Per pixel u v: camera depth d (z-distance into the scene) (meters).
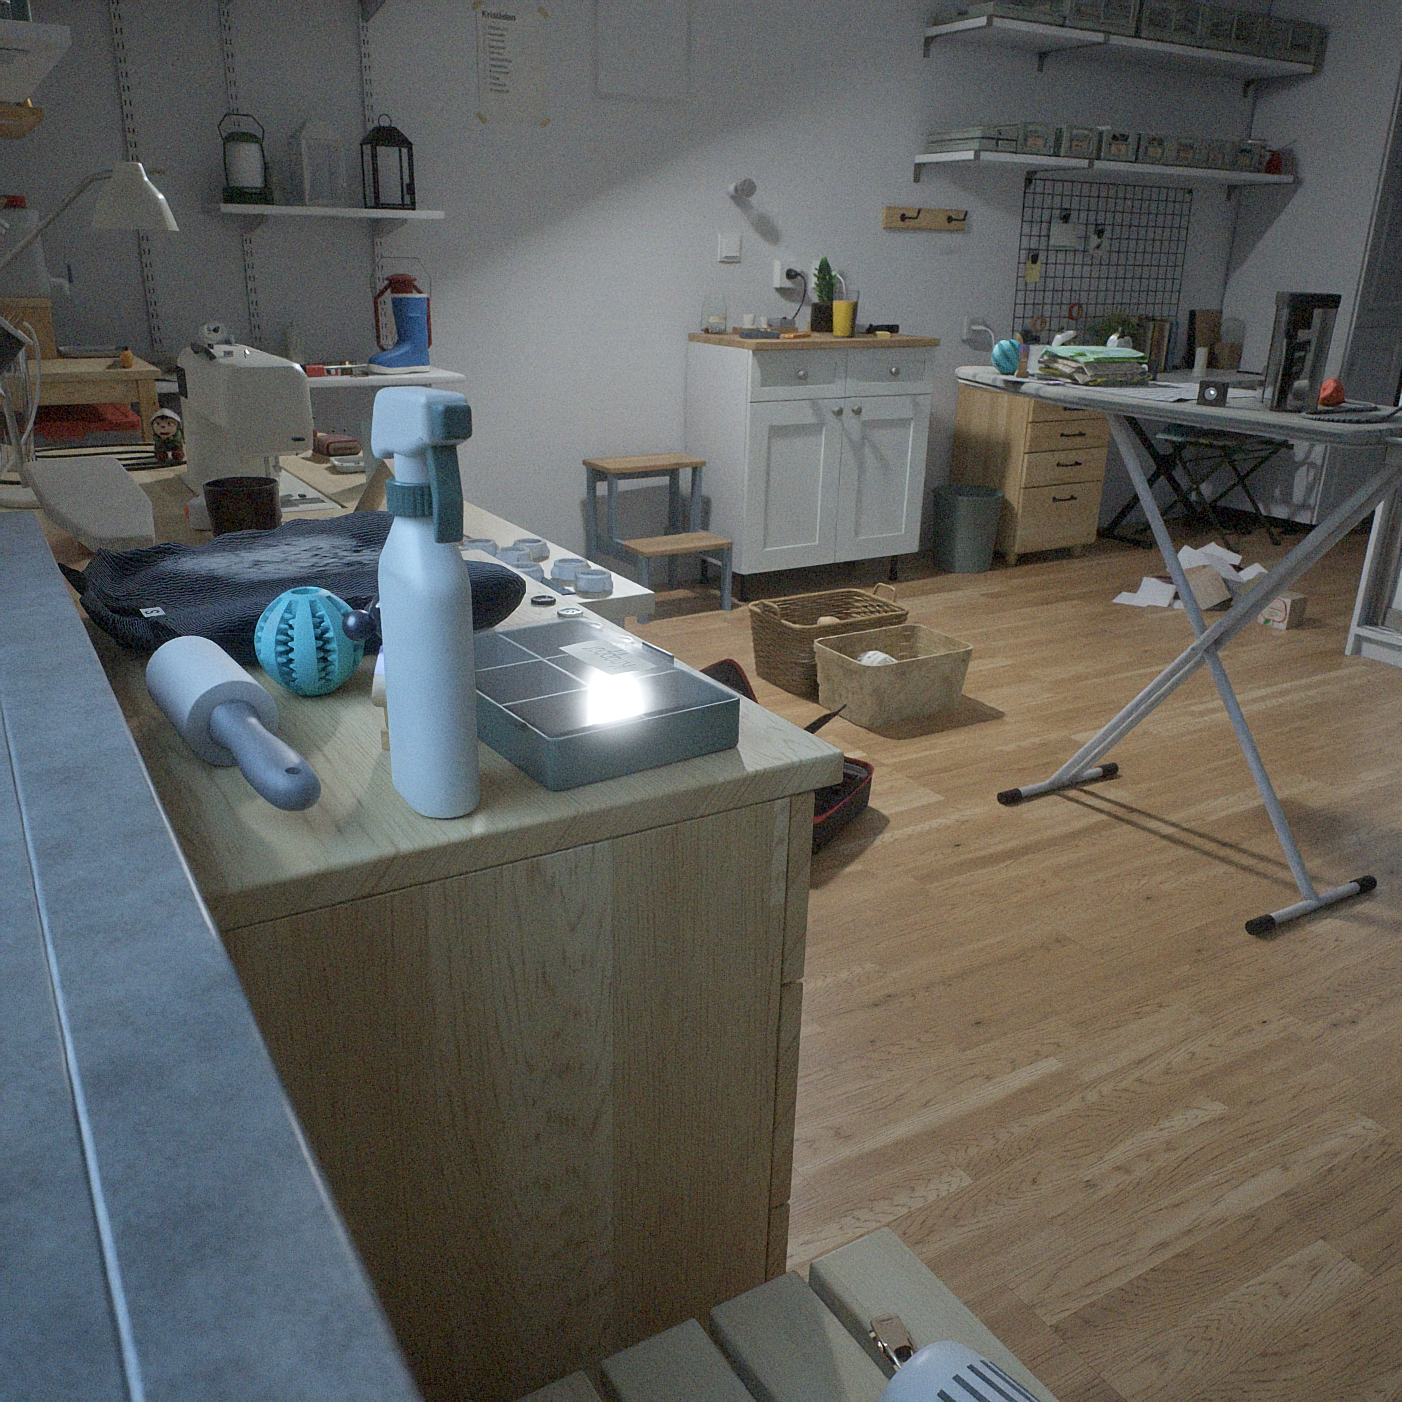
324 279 3.462
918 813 2.593
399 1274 0.695
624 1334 0.807
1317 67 4.809
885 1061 1.792
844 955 2.061
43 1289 0.255
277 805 0.606
